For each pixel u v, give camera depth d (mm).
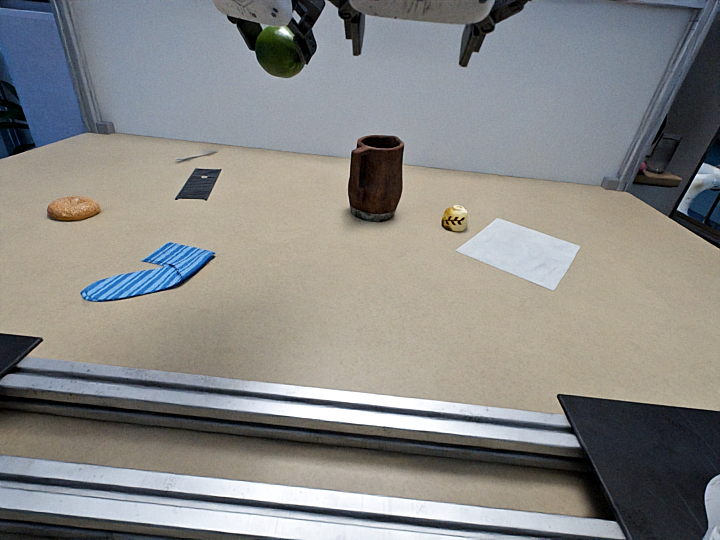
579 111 1195
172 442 375
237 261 672
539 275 731
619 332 600
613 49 1103
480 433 371
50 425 378
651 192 1414
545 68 1138
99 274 600
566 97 1176
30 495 287
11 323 491
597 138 1235
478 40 300
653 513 315
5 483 299
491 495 360
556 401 466
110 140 1225
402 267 709
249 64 1177
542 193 1181
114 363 452
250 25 460
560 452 372
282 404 378
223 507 299
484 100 1194
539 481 376
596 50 1107
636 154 1216
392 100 1208
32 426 375
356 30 297
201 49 1162
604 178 1293
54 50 1386
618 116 1197
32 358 398
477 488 364
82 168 989
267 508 301
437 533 298
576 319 619
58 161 1016
